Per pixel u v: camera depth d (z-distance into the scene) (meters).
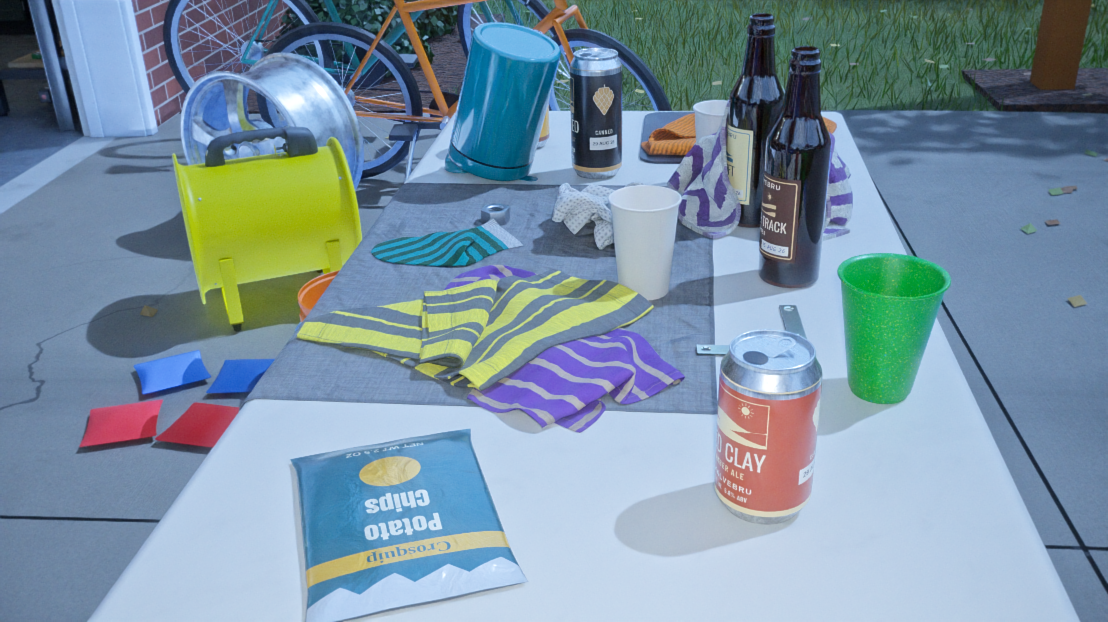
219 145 2.553
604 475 0.767
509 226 1.212
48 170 3.842
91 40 4.041
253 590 0.666
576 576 0.669
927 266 0.835
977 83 4.618
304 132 2.614
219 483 0.772
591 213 1.124
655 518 0.720
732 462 0.694
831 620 0.628
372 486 0.736
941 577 0.659
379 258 1.134
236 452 0.808
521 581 0.660
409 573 0.657
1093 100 4.321
